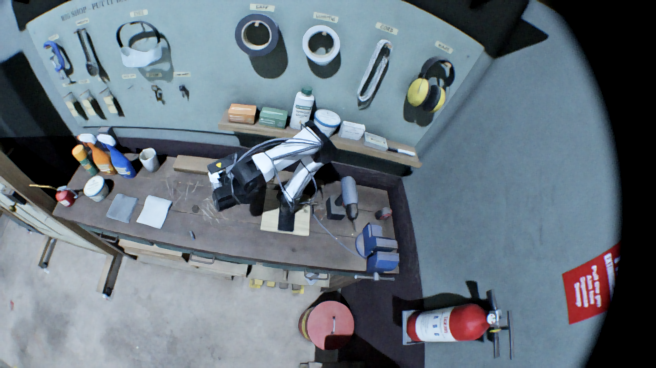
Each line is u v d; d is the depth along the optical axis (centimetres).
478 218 50.1
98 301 135.4
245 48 49.1
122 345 123.0
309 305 156.4
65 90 64.3
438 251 66.9
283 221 89.1
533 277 27.8
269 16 43.6
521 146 34.1
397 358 72.5
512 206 37.6
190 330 137.9
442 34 38.6
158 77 64.4
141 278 151.2
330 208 90.6
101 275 133.3
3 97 58.7
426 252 73.7
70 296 131.5
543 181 27.6
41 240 148.5
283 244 86.4
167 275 155.6
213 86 68.1
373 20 41.9
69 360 105.1
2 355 79.5
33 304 117.7
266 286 160.8
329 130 69.6
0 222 144.5
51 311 120.4
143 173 96.6
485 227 46.9
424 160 81.5
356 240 89.1
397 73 54.2
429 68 49.3
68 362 104.0
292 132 71.5
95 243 120.2
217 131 87.5
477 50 37.7
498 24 28.0
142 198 89.8
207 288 155.0
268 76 63.4
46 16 32.4
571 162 18.8
